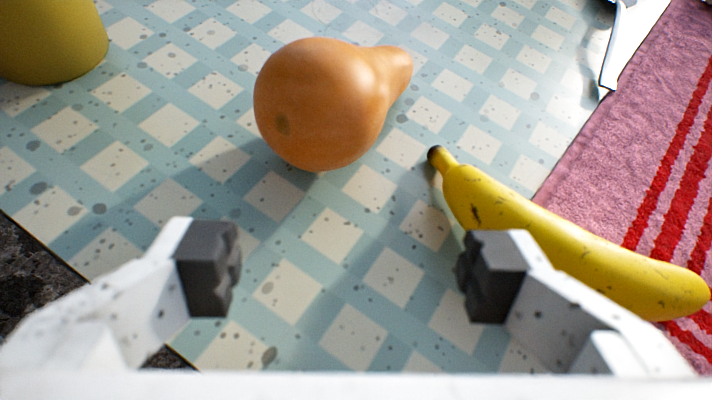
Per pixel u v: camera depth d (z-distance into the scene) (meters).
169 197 0.195
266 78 0.173
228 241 0.087
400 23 0.295
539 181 0.238
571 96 0.284
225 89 0.236
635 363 0.061
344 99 0.165
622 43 0.329
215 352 0.164
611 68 0.294
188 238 0.082
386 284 0.191
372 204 0.212
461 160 0.237
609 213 0.229
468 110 0.259
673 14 0.361
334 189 0.213
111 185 0.194
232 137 0.219
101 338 0.058
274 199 0.204
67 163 0.196
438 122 0.250
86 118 0.211
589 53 0.314
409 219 0.211
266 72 0.174
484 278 0.083
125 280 0.069
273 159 0.216
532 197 0.231
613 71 0.293
